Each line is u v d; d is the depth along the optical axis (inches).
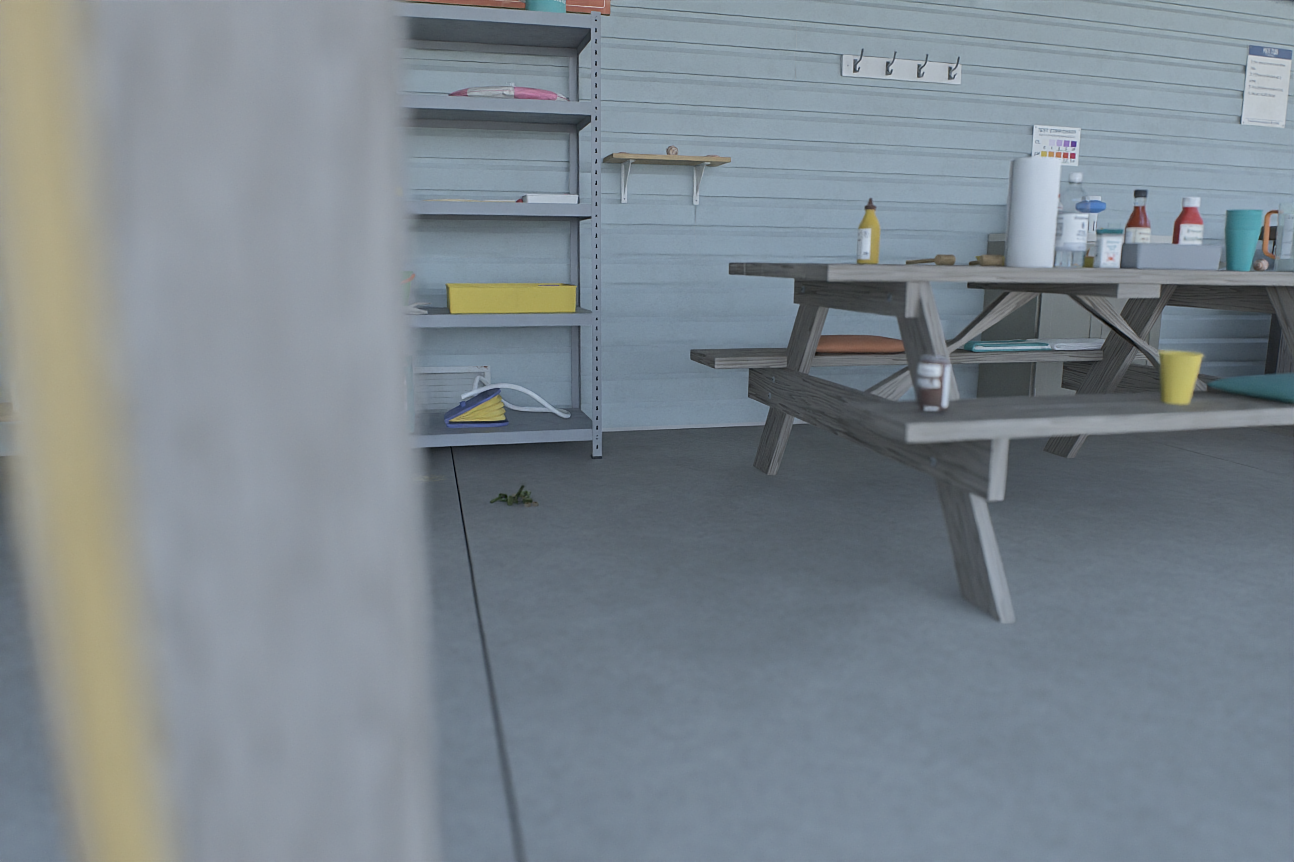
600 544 96.58
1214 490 121.06
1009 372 165.48
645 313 156.98
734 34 150.99
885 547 96.25
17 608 76.72
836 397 102.05
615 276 153.78
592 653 69.90
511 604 79.63
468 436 131.92
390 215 18.16
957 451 78.99
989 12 162.33
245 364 18.00
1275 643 71.76
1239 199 183.27
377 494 19.16
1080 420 74.72
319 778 20.01
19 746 54.90
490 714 60.32
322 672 19.58
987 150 167.00
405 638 19.90
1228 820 48.62
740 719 59.98
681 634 73.60
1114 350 129.59
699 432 159.06
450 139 142.96
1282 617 77.12
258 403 18.21
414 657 20.07
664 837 47.52
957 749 56.27
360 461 18.94
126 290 17.20
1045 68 166.52
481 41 138.86
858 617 77.32
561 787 52.00
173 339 17.58
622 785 52.27
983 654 70.03
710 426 164.01
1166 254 96.43
